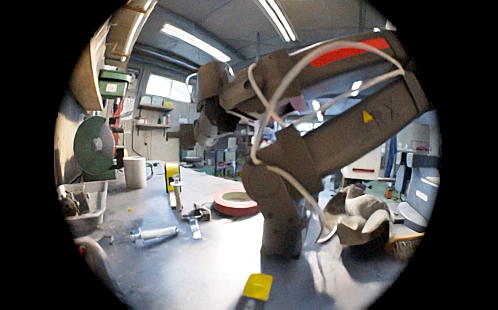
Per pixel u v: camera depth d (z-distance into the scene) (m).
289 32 1.098
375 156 0.881
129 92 1.529
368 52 0.071
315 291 0.069
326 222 0.193
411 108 0.053
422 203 0.076
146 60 1.597
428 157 0.090
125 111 1.540
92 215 0.085
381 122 0.078
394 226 0.114
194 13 0.956
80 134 0.161
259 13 1.051
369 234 0.110
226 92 0.145
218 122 0.173
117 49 0.354
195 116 2.881
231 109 0.151
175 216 0.212
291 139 0.112
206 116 0.166
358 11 0.501
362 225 0.122
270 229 0.135
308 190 0.110
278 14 0.834
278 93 0.087
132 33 0.269
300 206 0.143
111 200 0.191
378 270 0.056
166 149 2.349
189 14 0.953
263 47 1.834
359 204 0.162
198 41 1.282
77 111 0.213
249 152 4.877
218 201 0.264
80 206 0.088
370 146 0.086
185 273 0.093
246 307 0.051
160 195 0.296
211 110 0.171
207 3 0.823
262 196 0.124
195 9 0.887
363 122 0.087
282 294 0.074
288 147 0.115
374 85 2.012
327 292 0.062
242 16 1.118
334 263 0.100
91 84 0.156
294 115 6.722
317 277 0.087
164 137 2.291
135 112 1.713
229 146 3.966
